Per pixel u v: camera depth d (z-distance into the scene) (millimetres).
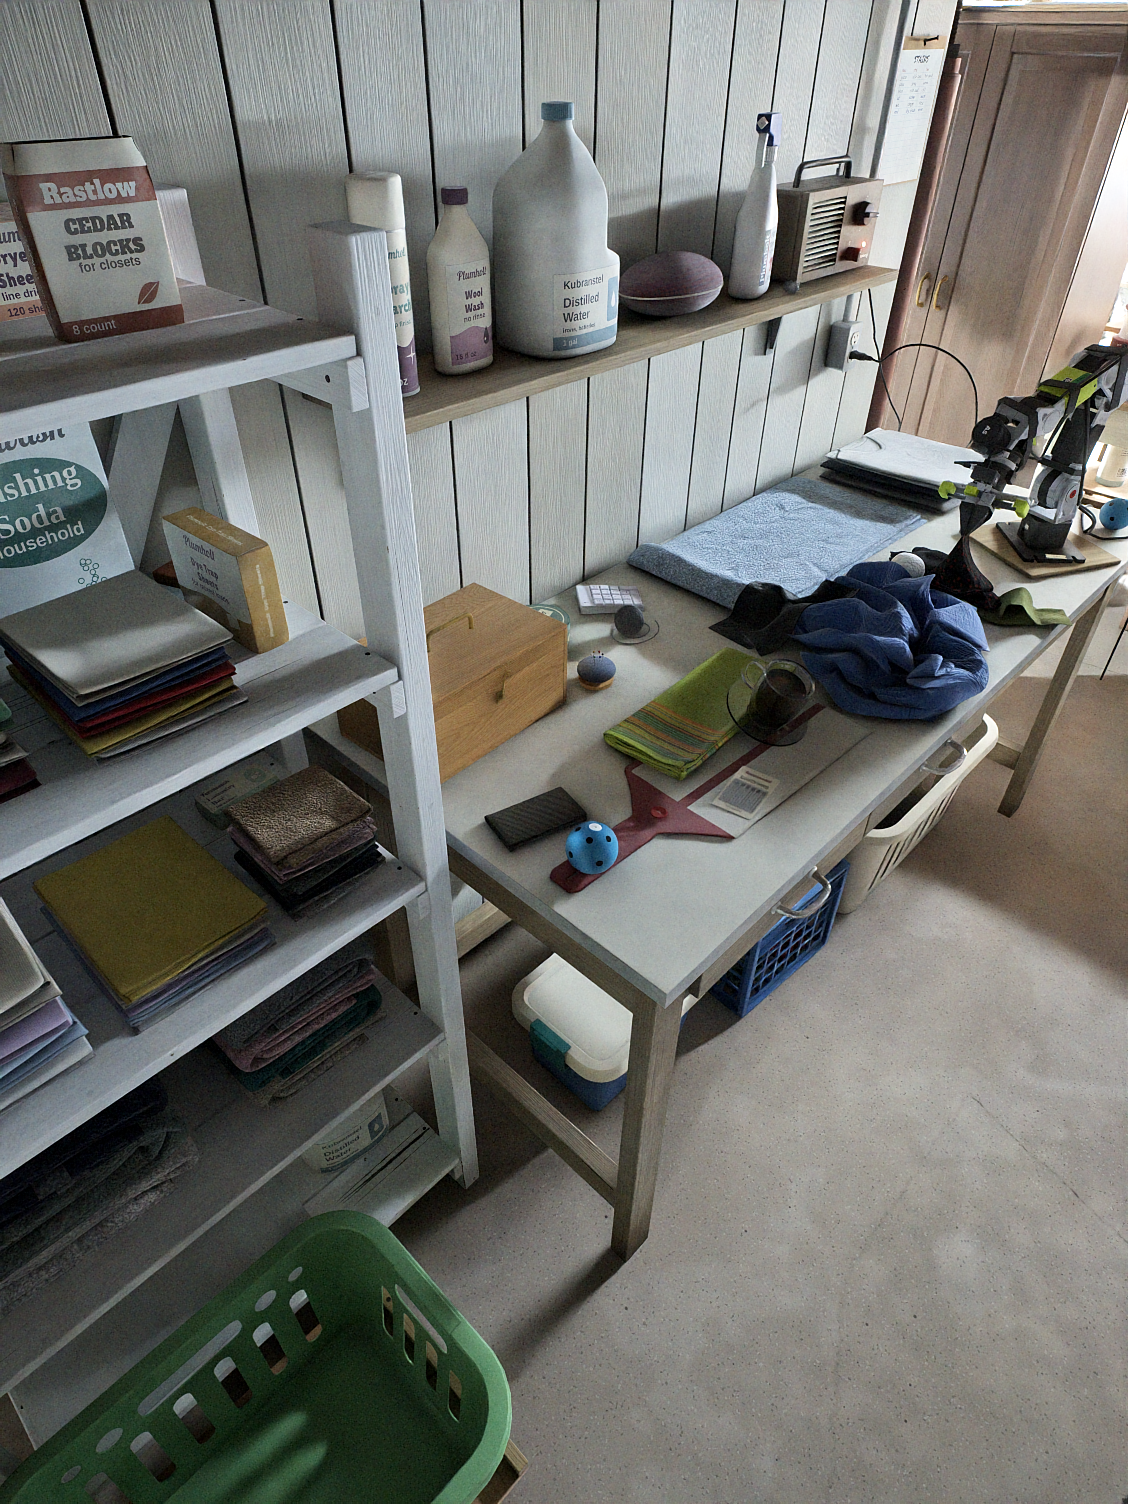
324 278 784
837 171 1753
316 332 782
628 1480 1403
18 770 821
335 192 1139
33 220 693
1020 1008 2080
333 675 980
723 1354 1537
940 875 2403
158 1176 1193
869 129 1881
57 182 692
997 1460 1426
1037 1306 1597
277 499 1271
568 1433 1449
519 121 1282
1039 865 2434
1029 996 2106
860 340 2236
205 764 869
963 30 2866
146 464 1100
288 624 1062
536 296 1257
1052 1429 1457
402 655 991
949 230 3145
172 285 778
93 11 889
